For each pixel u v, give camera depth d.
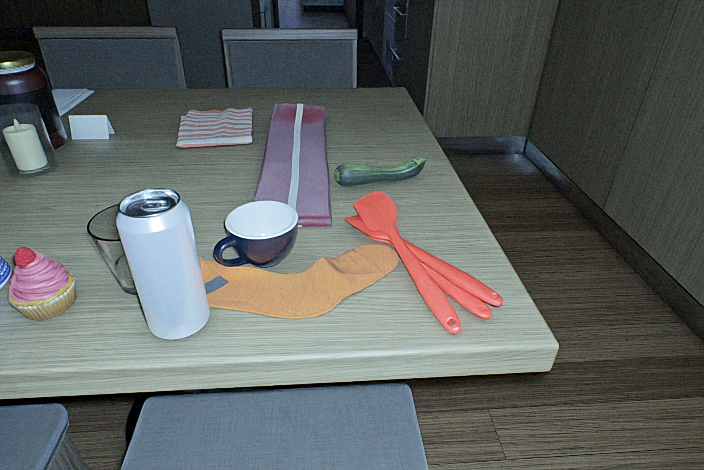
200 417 0.727
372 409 0.744
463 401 1.322
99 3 5.382
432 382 1.376
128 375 0.476
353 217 0.694
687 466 1.170
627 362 1.452
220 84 3.035
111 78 1.490
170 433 0.703
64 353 0.481
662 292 1.704
